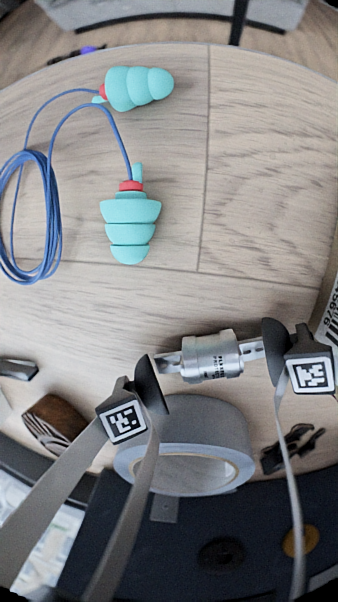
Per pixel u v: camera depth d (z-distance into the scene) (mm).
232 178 98
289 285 111
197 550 92
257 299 116
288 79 67
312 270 105
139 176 96
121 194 88
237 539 99
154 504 154
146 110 91
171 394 145
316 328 104
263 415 142
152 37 440
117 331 135
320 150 82
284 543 71
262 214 102
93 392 157
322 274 105
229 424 119
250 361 129
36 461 216
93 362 147
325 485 135
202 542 102
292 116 78
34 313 142
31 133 101
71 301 134
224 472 128
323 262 103
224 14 262
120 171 105
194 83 81
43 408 143
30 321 145
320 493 126
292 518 106
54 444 143
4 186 116
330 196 90
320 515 91
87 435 68
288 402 136
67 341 145
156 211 92
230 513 138
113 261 122
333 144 78
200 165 99
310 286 108
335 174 85
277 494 150
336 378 55
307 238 101
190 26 384
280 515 117
